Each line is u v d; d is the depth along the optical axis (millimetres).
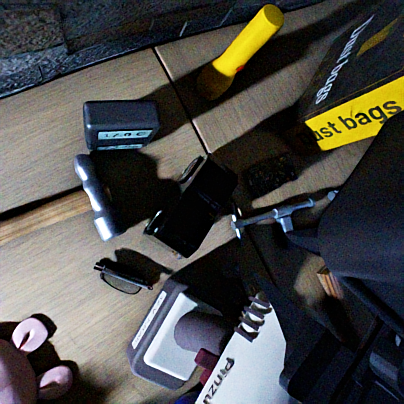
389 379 83
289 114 447
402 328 54
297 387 100
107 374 319
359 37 406
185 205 270
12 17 235
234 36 418
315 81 448
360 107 311
